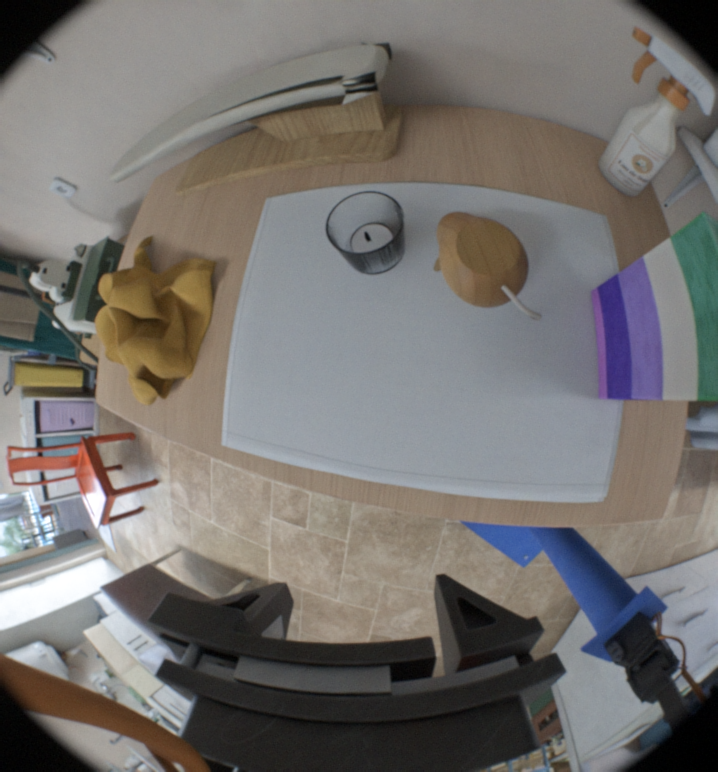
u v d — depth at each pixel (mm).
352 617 1098
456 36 112
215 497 1316
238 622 54
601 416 178
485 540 966
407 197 229
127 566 1651
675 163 107
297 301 251
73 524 2121
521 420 199
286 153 255
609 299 154
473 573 976
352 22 111
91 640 670
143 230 345
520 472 196
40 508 2296
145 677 675
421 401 220
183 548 1395
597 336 178
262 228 267
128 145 254
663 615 322
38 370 1031
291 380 249
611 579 311
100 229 537
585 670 435
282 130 233
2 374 826
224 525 1299
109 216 481
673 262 75
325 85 140
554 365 193
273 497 1223
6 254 405
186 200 316
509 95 179
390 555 1074
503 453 201
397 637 1033
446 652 69
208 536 1332
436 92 212
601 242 178
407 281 226
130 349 232
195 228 302
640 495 159
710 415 409
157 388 287
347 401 235
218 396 272
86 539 1849
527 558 908
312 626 1149
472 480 206
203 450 276
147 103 176
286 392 249
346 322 238
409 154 232
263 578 1230
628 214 166
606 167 157
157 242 326
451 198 219
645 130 72
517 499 196
